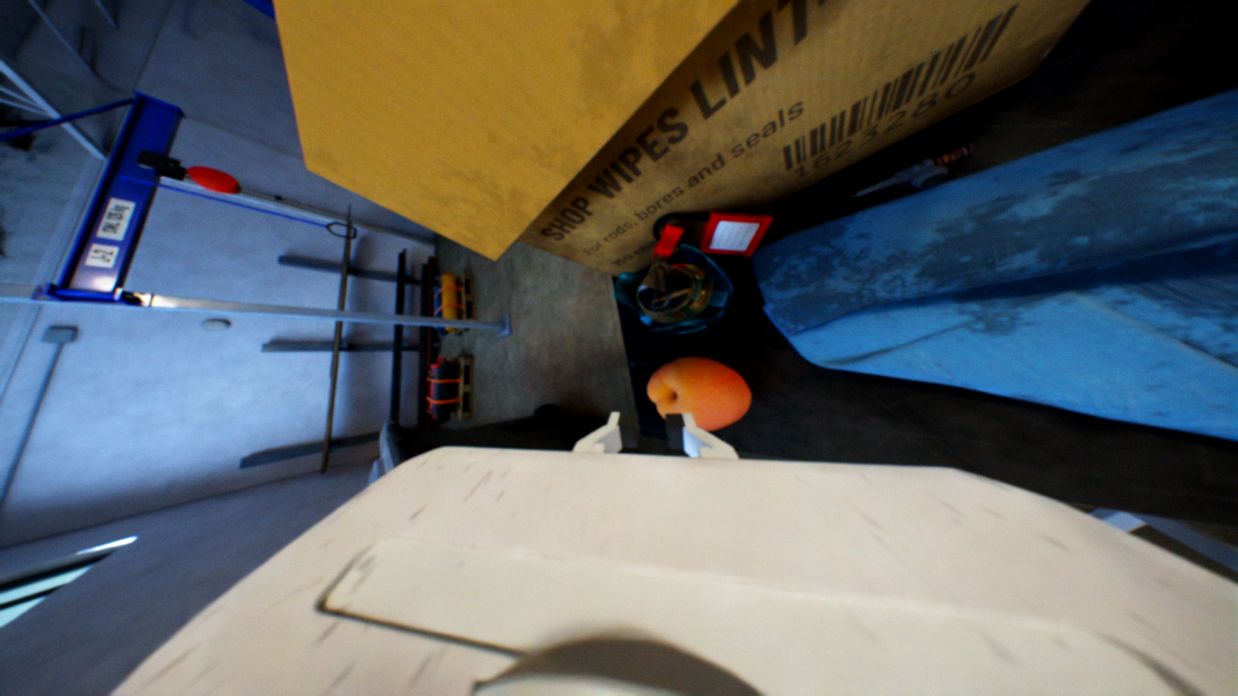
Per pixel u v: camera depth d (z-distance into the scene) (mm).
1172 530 371
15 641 1315
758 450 196
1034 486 116
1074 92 115
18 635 1350
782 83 110
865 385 157
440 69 80
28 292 1088
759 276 201
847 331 163
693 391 160
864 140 148
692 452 110
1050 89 119
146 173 1347
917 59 108
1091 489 107
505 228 145
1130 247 96
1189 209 87
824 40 97
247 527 2282
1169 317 99
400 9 69
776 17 88
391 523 64
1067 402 109
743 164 153
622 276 228
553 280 2133
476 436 1267
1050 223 105
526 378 2369
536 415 1705
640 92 83
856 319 161
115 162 1287
